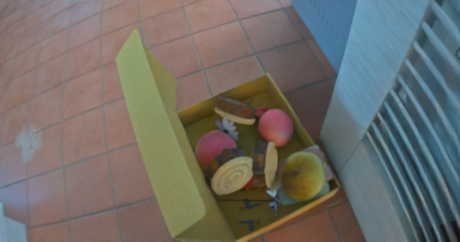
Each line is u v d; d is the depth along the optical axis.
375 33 0.337
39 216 0.638
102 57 0.909
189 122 0.741
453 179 0.398
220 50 0.869
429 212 0.314
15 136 0.781
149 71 0.400
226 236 0.506
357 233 0.574
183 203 0.318
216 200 0.644
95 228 0.622
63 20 1.064
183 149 0.579
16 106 0.851
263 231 0.578
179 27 0.940
